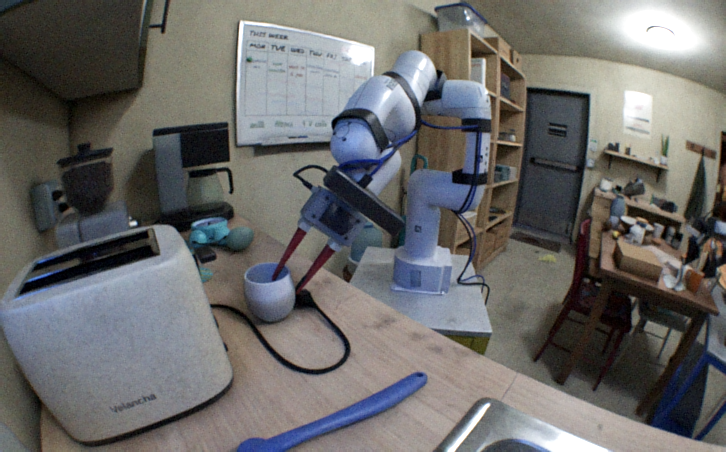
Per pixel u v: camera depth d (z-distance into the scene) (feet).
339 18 4.063
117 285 0.574
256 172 3.987
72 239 0.989
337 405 0.953
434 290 2.128
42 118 1.092
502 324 5.820
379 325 1.443
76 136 1.994
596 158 8.847
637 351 4.090
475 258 7.777
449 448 0.746
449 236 6.336
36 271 0.496
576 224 10.118
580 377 3.932
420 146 6.341
